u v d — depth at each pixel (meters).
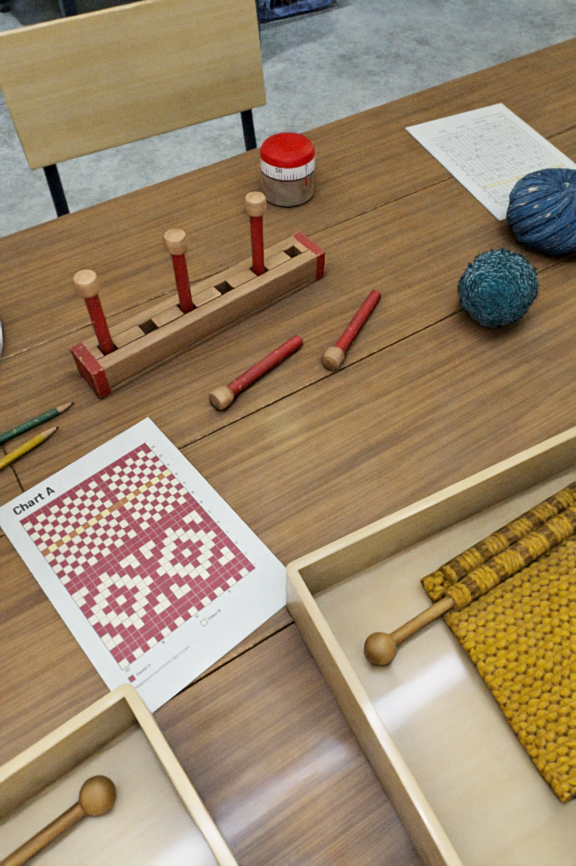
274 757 0.431
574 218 0.671
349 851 0.401
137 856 0.393
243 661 0.467
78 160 2.122
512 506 0.531
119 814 0.406
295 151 0.727
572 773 0.406
